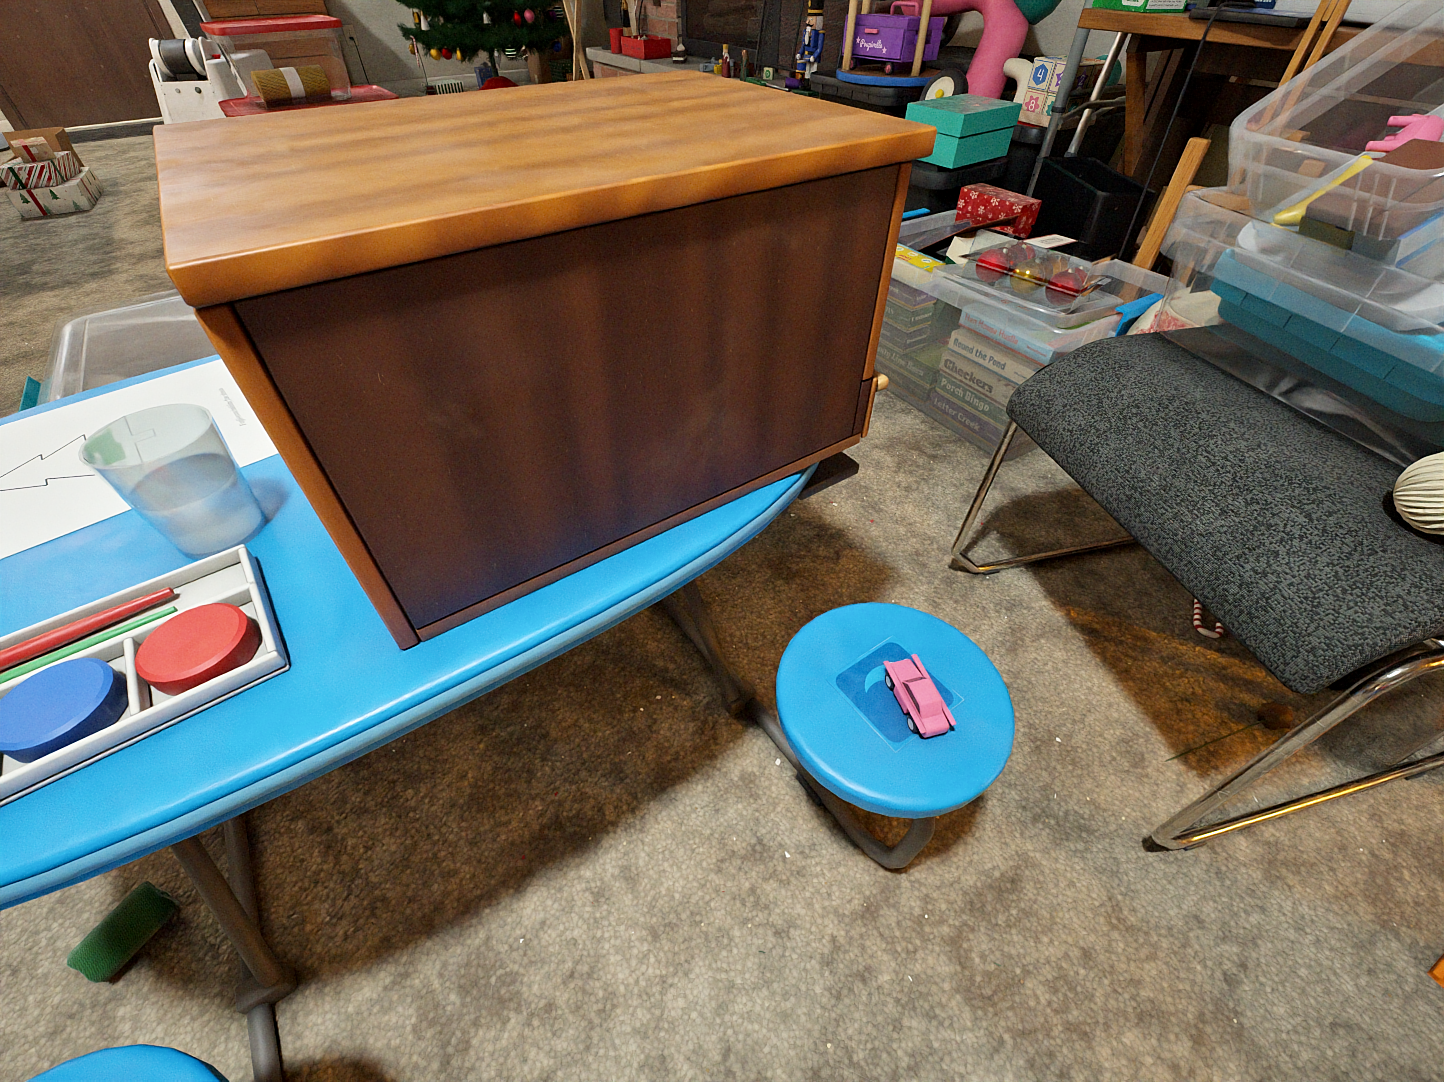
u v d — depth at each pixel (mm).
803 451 485
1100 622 1028
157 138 344
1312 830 786
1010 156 1792
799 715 552
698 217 316
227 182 279
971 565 1078
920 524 1200
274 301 234
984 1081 612
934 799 499
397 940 696
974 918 715
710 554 445
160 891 703
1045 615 1039
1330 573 521
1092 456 697
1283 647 520
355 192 267
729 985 668
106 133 3638
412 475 308
